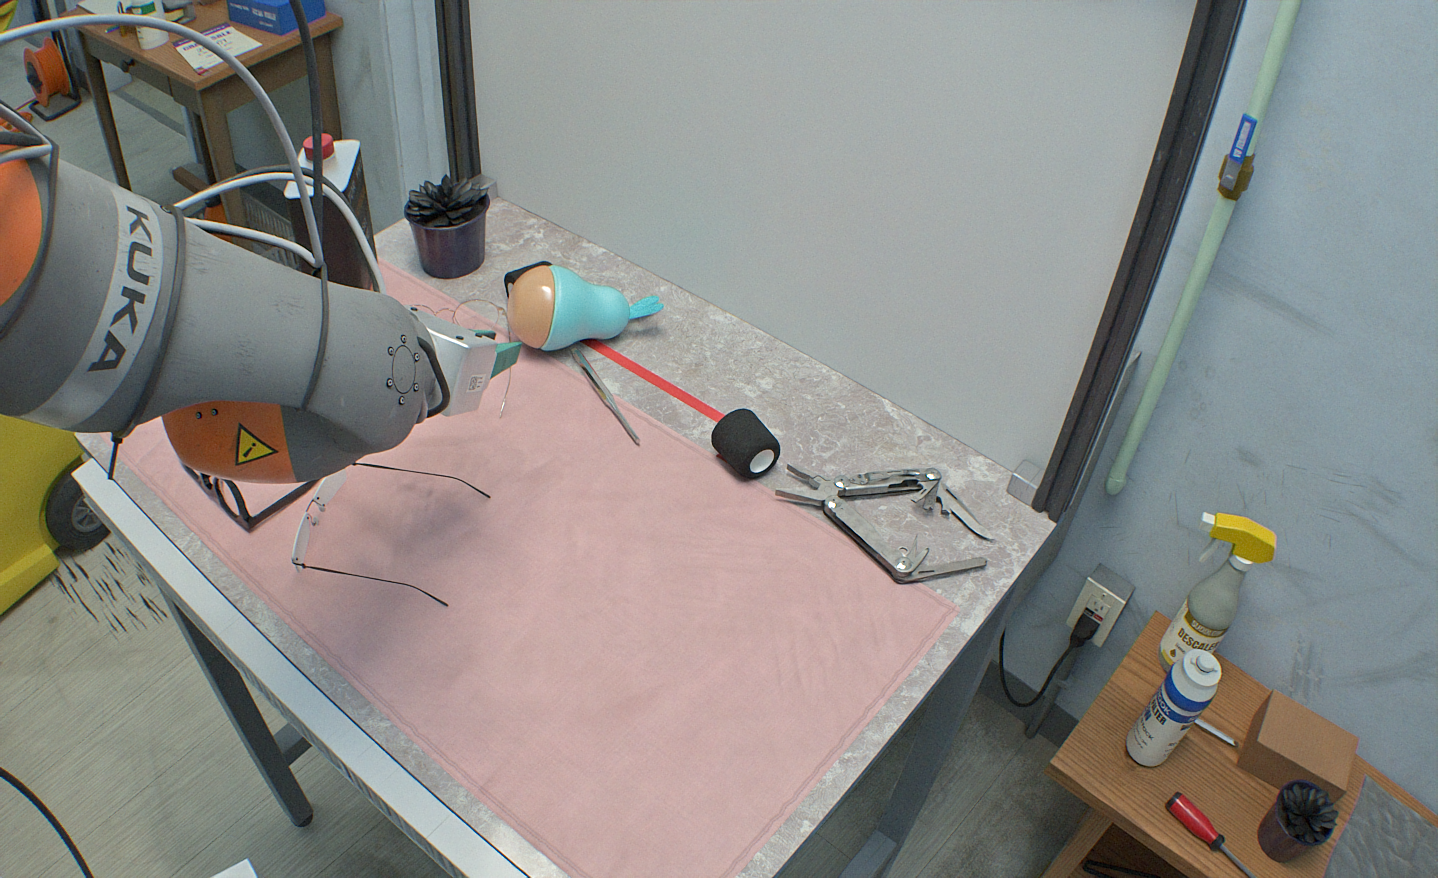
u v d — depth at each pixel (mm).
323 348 583
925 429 1087
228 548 958
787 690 890
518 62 1143
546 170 1234
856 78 884
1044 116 788
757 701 882
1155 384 1293
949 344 1010
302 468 659
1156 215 753
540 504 1004
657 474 1032
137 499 993
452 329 827
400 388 652
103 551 2108
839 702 884
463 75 1198
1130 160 761
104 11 2231
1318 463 1214
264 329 555
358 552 961
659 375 1120
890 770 1878
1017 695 1912
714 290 1180
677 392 1104
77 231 436
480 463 1033
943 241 938
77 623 1989
